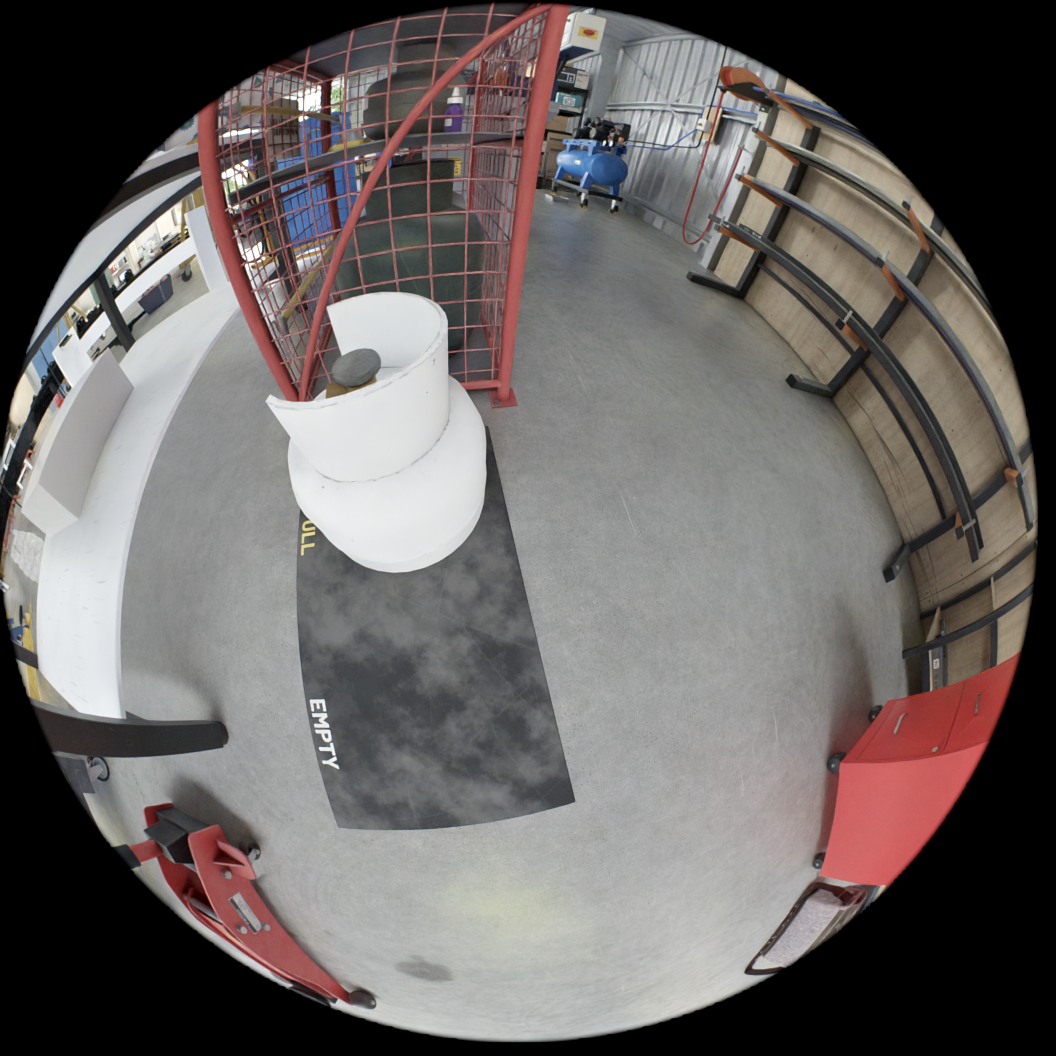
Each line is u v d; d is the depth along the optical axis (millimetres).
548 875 309
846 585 599
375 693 423
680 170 1389
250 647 417
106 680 133
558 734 426
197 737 253
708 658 499
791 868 231
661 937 194
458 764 391
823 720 434
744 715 451
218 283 928
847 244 505
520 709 439
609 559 564
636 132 1436
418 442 288
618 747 425
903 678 464
